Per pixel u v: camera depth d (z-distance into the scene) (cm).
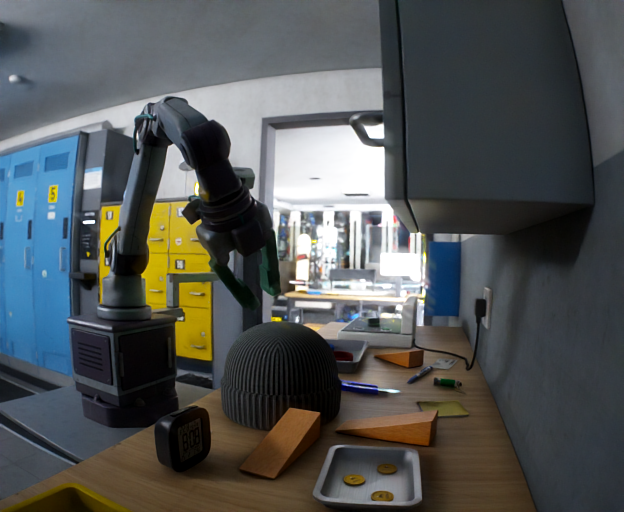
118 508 28.9
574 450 26.9
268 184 293.5
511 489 37.5
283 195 1029.3
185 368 302.9
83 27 189.6
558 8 27.7
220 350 258.4
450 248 175.1
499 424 57.0
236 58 255.9
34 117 327.0
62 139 276.9
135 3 175.7
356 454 48.4
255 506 37.0
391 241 1046.9
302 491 40.7
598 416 23.7
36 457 178.2
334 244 891.3
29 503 25.5
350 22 208.3
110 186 283.8
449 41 30.6
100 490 35.4
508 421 55.0
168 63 255.9
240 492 39.7
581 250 31.0
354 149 501.9
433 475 43.3
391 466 45.4
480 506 35.1
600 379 24.5
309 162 581.3
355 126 39.0
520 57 29.0
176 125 46.4
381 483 41.6
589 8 22.2
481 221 46.8
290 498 39.1
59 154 278.2
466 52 30.3
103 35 203.8
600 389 24.2
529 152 29.0
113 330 72.9
